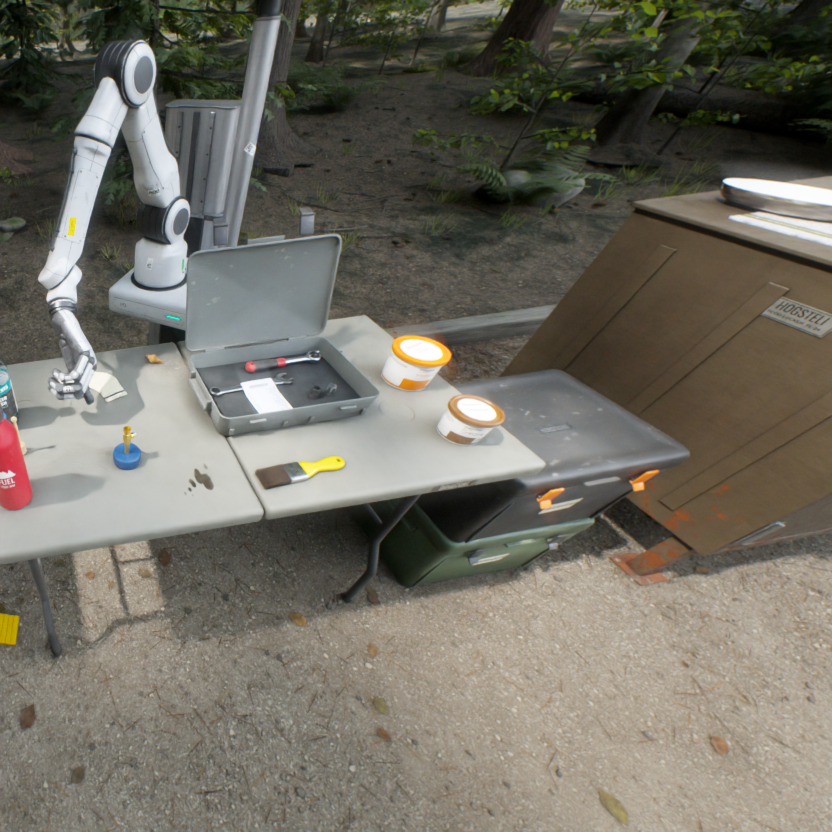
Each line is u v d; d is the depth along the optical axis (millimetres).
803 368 1015
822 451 1006
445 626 1318
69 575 1513
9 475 768
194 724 1181
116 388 1090
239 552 1536
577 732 1116
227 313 1045
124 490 866
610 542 1474
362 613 1361
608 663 1221
